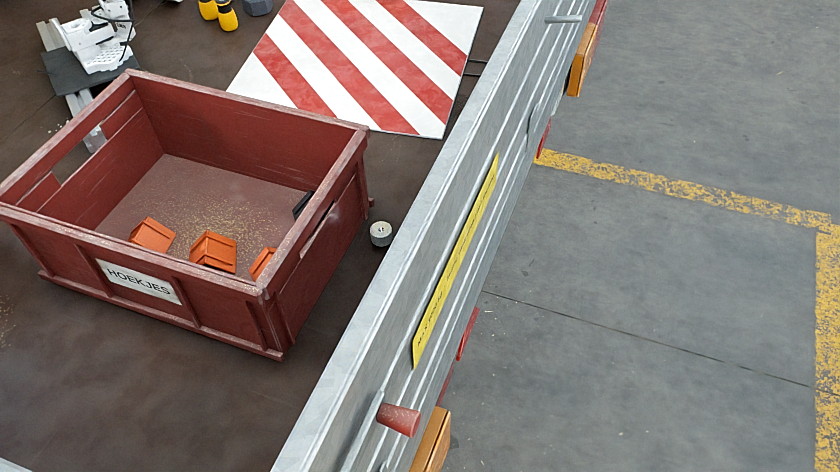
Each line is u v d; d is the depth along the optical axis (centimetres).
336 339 87.4
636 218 186.8
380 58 127.0
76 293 93.4
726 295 169.3
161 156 109.6
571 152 204.9
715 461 142.0
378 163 108.8
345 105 118.2
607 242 181.5
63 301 92.6
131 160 103.2
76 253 84.1
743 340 160.8
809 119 211.7
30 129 116.7
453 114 116.3
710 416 148.6
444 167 65.4
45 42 126.6
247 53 129.8
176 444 78.7
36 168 86.8
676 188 193.8
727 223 184.8
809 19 247.6
